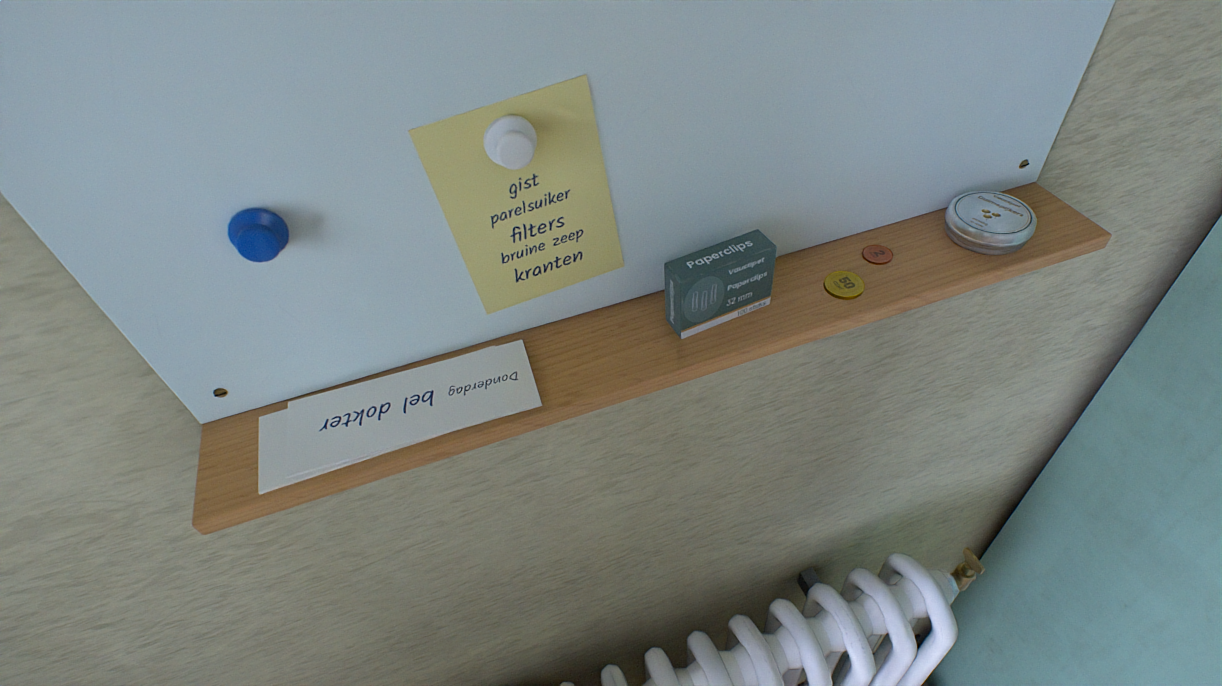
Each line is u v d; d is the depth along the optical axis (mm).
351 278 345
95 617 464
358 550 513
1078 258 571
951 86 391
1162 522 716
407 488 482
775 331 395
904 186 435
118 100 258
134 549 432
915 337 571
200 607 496
